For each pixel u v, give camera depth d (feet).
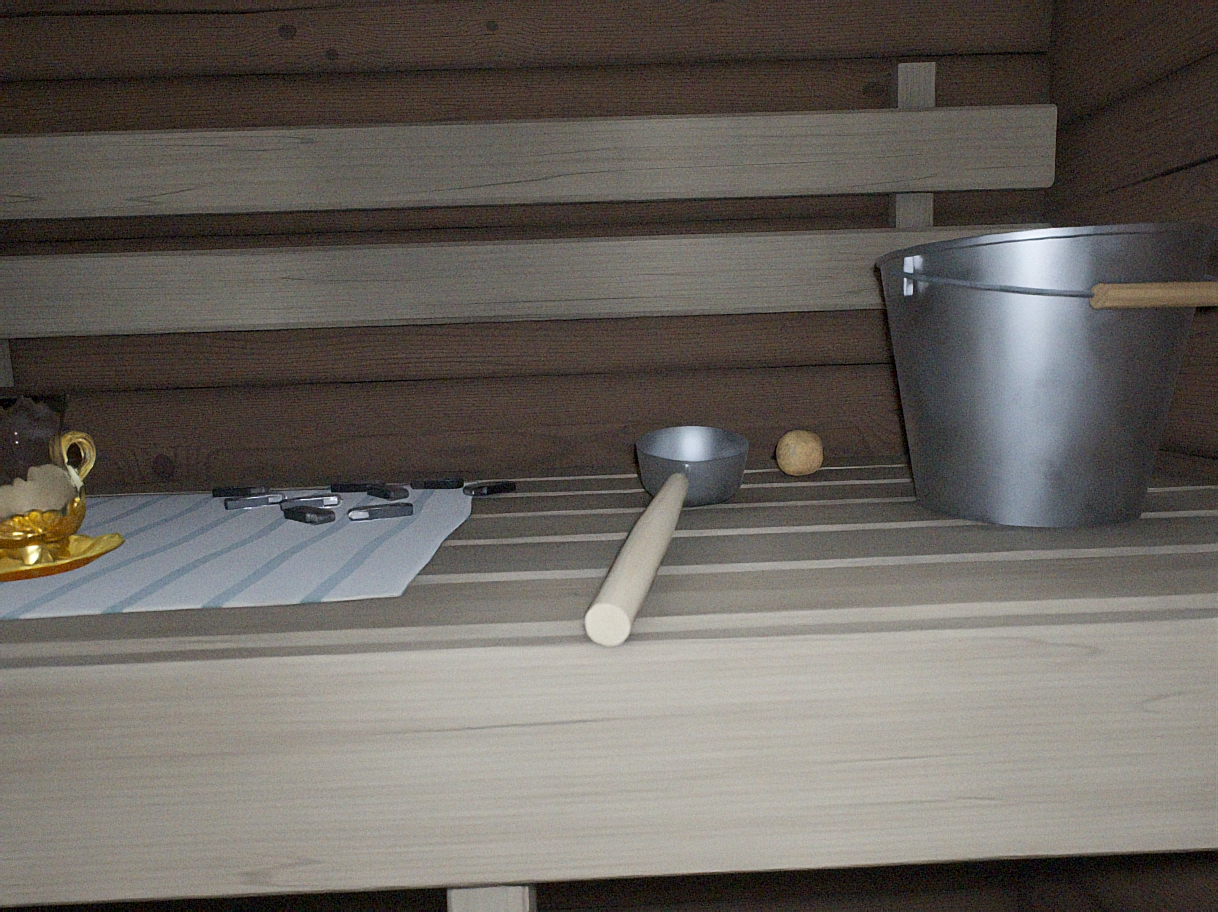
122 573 1.645
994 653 1.152
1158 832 1.197
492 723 1.149
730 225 3.018
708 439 2.324
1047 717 1.168
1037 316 1.667
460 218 2.992
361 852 1.169
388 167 2.769
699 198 2.843
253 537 1.953
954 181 2.824
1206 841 1.201
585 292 2.844
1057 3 2.901
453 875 1.177
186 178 2.757
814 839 1.185
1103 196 2.684
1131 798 1.189
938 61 2.961
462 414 3.078
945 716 1.163
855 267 2.856
